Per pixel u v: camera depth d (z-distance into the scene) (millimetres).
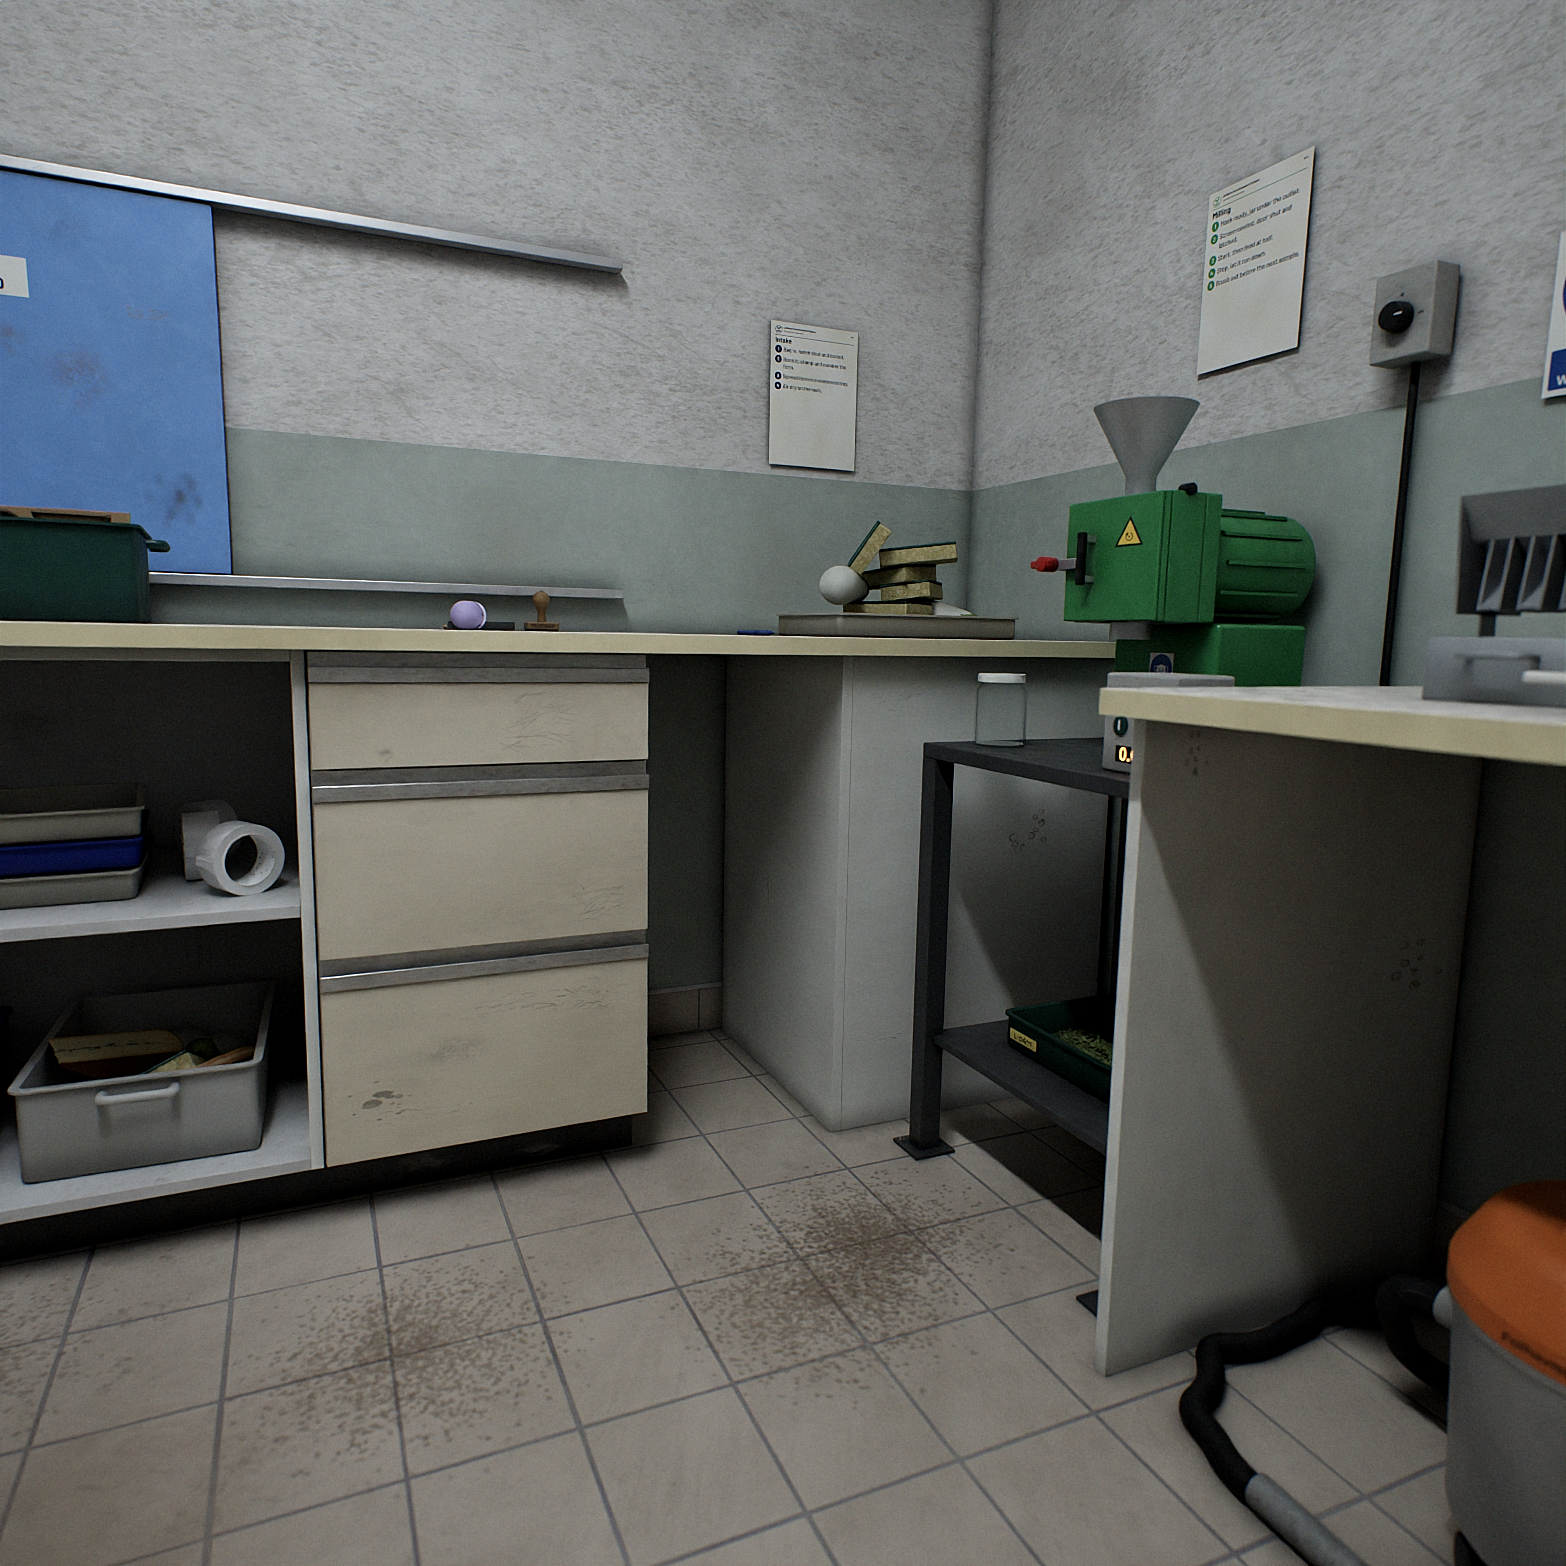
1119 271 2085
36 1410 1247
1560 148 1368
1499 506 1037
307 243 1935
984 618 2091
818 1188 1765
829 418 2380
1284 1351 1387
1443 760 1436
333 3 1905
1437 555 1529
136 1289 1472
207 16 1833
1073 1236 1639
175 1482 1145
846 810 1888
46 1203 1465
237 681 1963
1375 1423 1264
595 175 2120
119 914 1493
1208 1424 1212
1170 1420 1260
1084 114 2160
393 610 2073
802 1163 1847
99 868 1551
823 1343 1382
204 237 1843
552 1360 1341
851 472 2428
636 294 2183
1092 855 2129
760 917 2230
